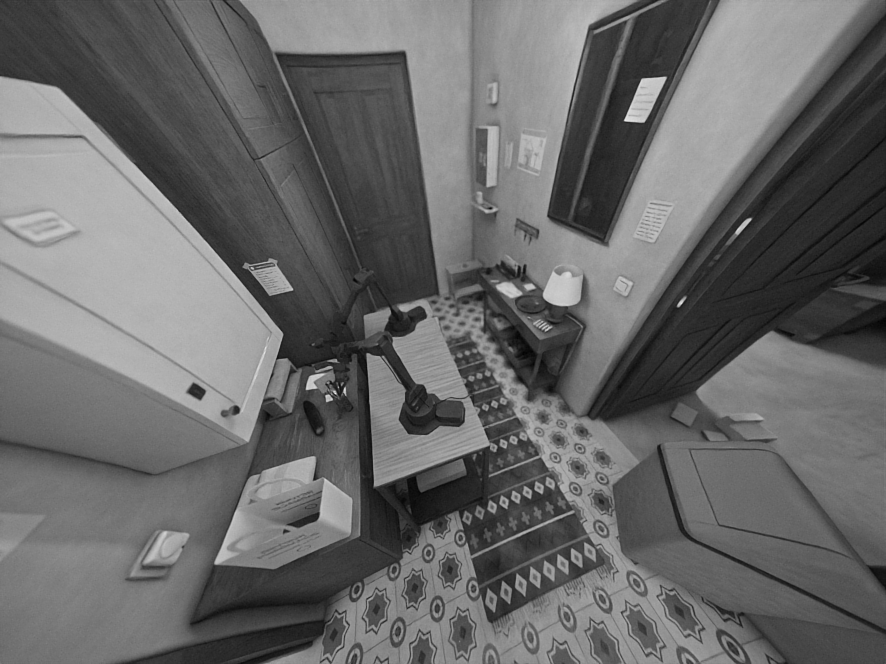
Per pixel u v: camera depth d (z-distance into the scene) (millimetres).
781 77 758
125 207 672
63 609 601
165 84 762
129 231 656
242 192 919
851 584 788
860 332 2384
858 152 836
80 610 618
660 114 967
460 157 2452
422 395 1015
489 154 2011
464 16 1958
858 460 1706
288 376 1385
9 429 559
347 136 2169
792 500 869
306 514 894
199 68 758
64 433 593
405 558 1451
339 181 2334
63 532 609
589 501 1569
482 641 1239
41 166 568
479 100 2117
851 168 882
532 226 1839
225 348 801
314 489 790
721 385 2085
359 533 849
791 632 1151
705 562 1053
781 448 1749
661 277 1098
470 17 1969
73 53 723
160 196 774
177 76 759
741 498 928
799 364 2189
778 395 2005
